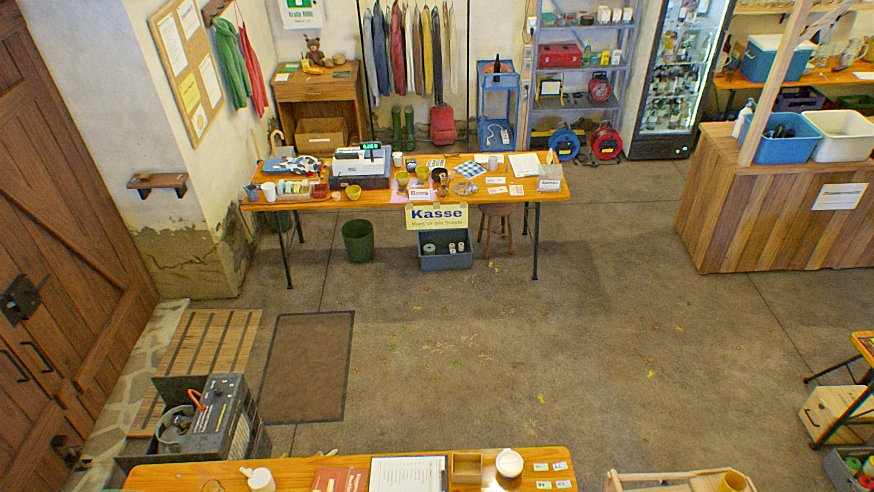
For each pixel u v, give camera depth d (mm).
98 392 3323
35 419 2815
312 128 5751
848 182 3726
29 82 2857
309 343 3779
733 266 4178
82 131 3225
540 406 3377
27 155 2822
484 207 4195
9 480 2600
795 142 3544
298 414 3356
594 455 3130
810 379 3445
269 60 5122
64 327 3047
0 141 2654
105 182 3446
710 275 4234
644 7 4912
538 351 3701
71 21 2839
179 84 3243
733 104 5855
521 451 2326
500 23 5237
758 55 4892
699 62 5105
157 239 3742
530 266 4346
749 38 5020
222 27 3719
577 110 5400
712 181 3970
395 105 5725
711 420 3288
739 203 3804
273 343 3790
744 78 5113
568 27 4891
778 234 3991
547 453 2318
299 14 4957
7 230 2675
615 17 4878
